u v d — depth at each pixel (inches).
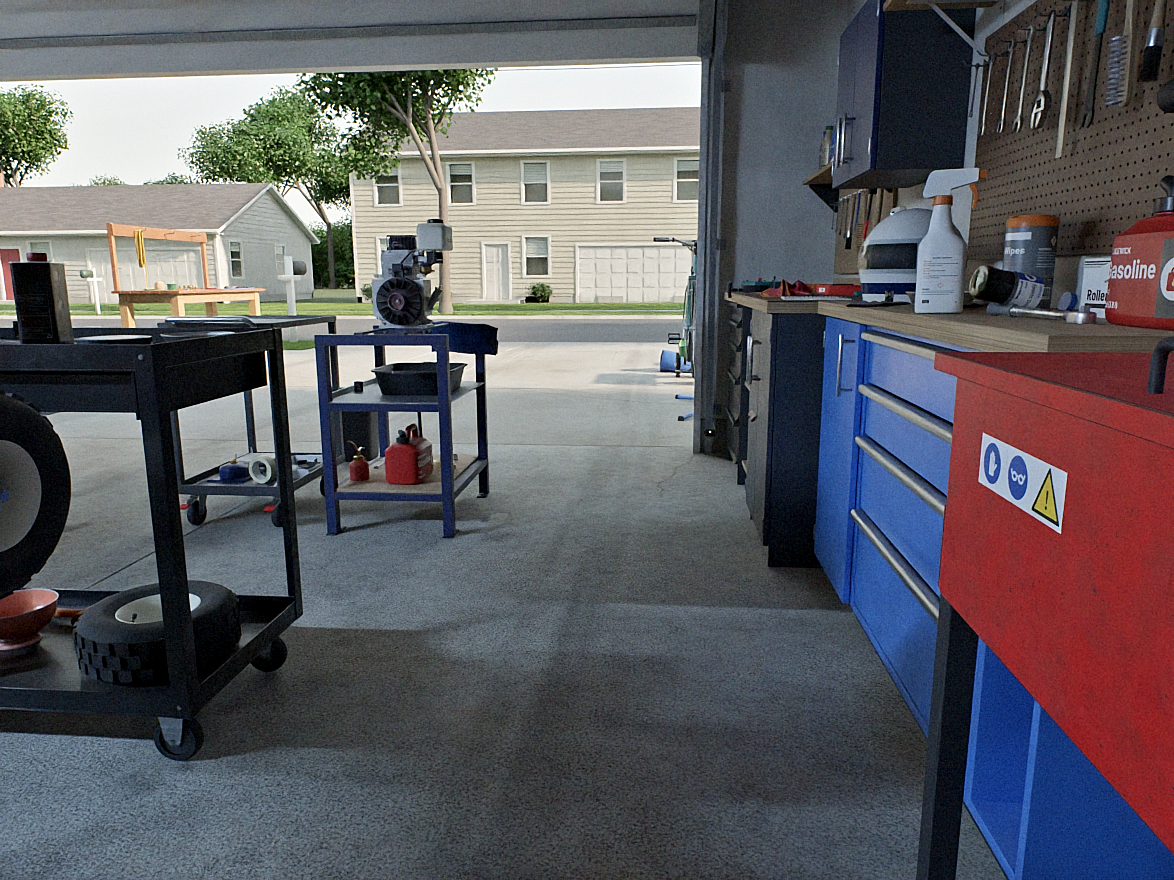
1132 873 44.84
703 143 166.03
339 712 72.24
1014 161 80.93
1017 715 51.58
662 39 159.20
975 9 93.68
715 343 174.06
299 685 77.08
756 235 168.99
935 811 37.26
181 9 159.71
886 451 74.46
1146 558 20.88
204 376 65.93
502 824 57.32
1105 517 22.82
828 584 101.84
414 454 122.38
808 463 104.93
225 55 167.99
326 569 107.88
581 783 61.93
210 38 164.12
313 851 54.70
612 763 64.47
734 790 61.01
